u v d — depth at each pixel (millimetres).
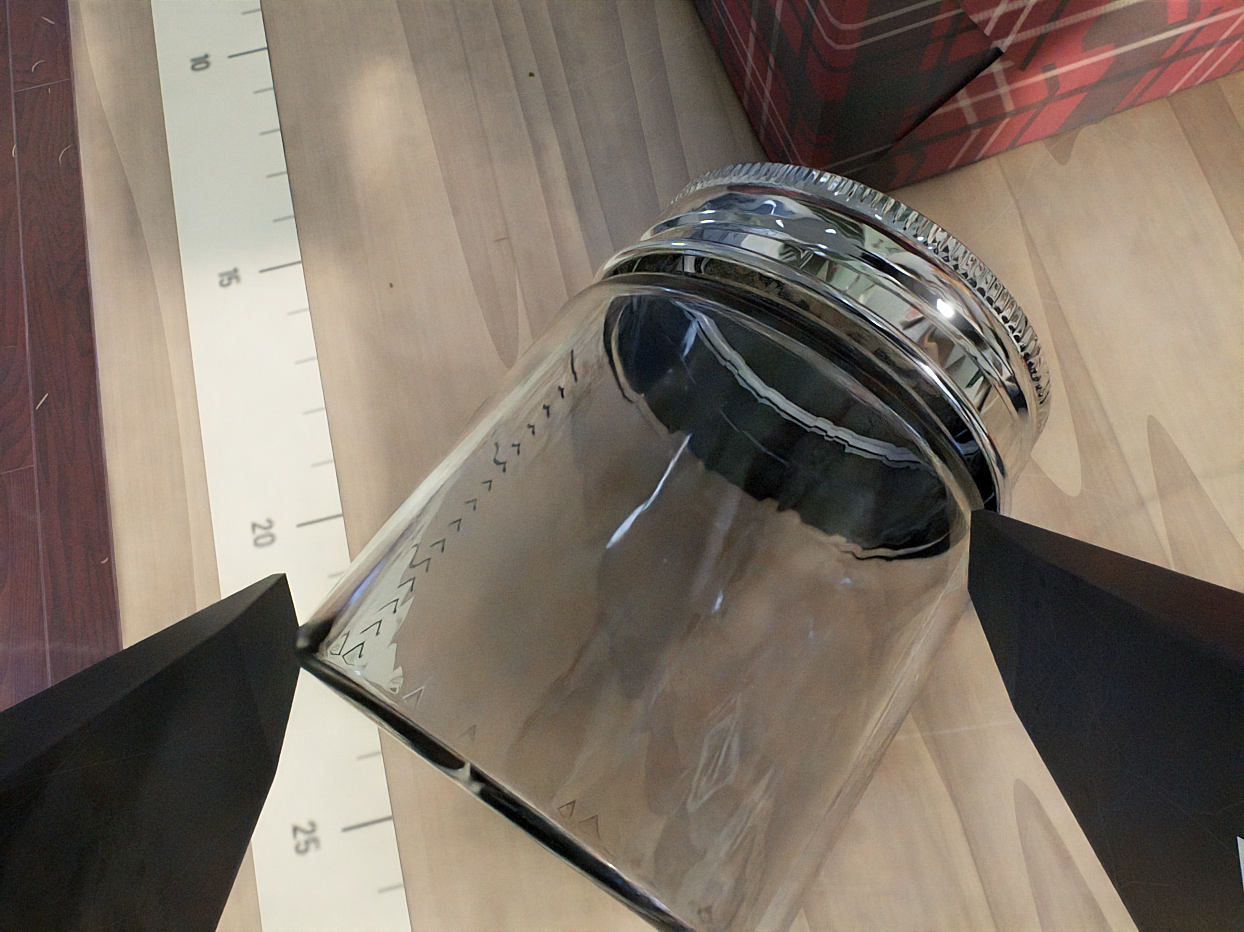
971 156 181
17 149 1276
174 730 86
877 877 149
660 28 197
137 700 81
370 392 176
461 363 177
